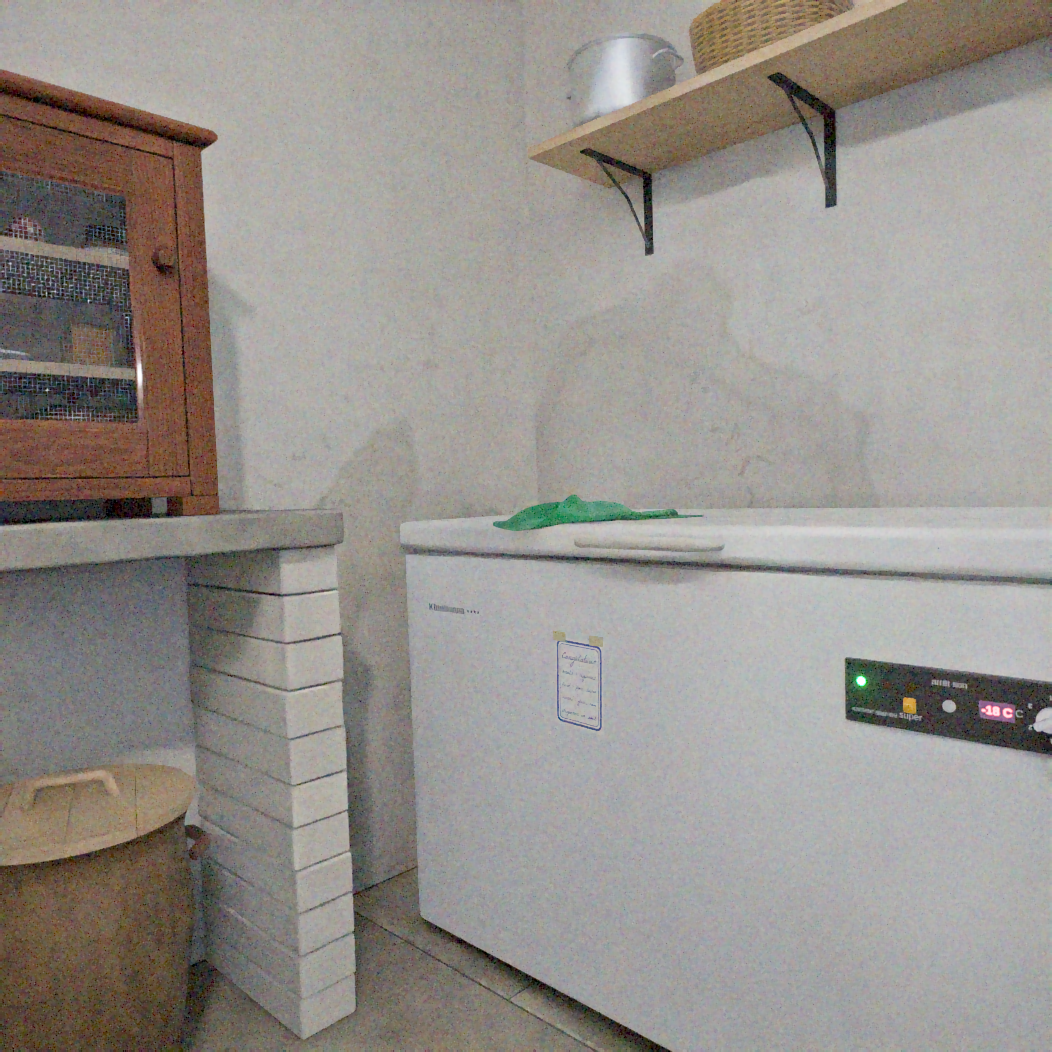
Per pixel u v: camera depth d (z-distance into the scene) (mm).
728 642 1176
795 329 1802
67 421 1179
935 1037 1008
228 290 1704
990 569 932
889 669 1015
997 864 949
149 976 1235
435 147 2087
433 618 1631
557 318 2274
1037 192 1475
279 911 1450
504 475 2270
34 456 1144
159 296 1263
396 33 1998
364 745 1952
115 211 1498
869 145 1672
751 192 1855
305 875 1414
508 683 1494
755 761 1157
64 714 1492
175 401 1282
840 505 1755
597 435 2200
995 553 927
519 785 1489
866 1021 1067
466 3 2156
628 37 1765
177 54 1625
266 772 1455
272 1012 1486
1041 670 907
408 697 2043
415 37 2039
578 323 2223
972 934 972
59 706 1486
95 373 1239
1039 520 1039
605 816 1353
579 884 1401
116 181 1217
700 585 1202
